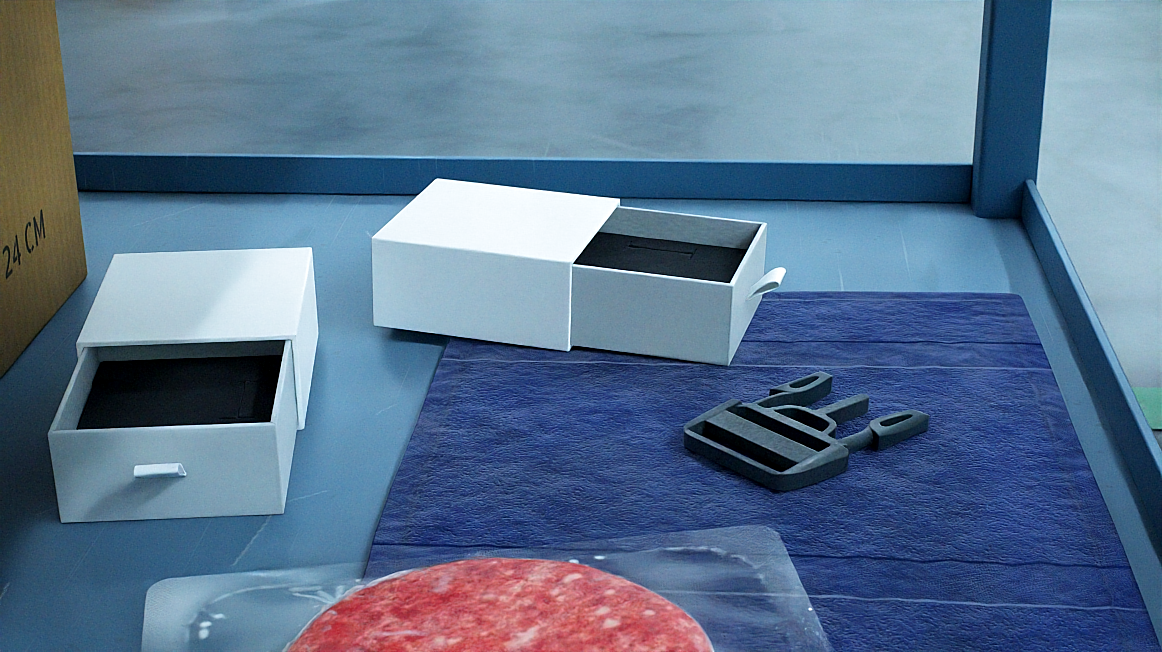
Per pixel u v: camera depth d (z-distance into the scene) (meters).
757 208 0.804
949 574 0.510
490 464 0.575
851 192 0.809
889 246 0.758
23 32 0.657
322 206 0.814
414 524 0.540
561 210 0.689
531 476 0.568
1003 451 0.579
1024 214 0.778
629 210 0.700
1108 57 1.603
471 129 1.424
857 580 0.508
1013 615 0.490
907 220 0.787
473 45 1.669
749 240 0.691
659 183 0.814
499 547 0.527
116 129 1.437
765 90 1.517
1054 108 1.459
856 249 0.755
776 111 1.460
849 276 0.727
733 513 0.544
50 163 0.688
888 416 0.588
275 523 0.547
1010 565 0.514
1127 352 1.014
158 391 0.581
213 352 0.604
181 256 0.650
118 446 0.538
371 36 1.706
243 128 1.435
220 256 0.649
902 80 1.541
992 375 0.633
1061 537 0.528
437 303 0.661
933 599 0.498
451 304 0.660
